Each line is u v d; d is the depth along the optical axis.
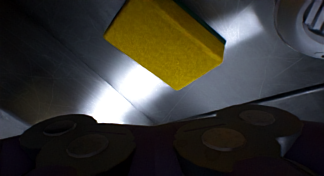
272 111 0.063
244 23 0.200
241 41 0.213
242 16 0.196
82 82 0.281
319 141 0.051
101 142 0.052
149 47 0.204
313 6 0.161
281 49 0.208
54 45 0.270
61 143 0.054
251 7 0.189
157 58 0.211
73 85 0.271
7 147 0.058
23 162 0.056
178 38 0.189
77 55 0.286
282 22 0.172
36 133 0.062
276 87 0.240
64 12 0.244
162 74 0.224
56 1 0.237
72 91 0.268
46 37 0.266
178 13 0.188
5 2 0.245
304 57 0.208
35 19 0.262
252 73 0.235
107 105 0.296
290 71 0.222
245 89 0.253
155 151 0.050
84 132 0.058
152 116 0.338
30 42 0.251
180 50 0.197
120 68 0.282
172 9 0.185
